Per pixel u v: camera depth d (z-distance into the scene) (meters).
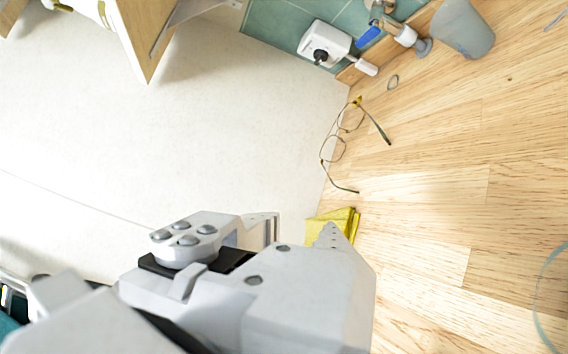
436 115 0.328
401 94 0.420
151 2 0.328
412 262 0.292
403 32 0.362
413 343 0.243
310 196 0.593
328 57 0.500
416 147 0.351
